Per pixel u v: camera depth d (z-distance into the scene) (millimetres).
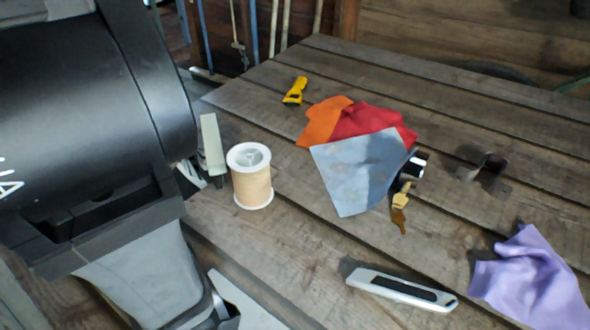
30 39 93
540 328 416
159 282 193
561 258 478
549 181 613
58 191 99
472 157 668
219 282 460
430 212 563
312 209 572
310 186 614
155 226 142
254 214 566
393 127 700
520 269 460
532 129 736
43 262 116
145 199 133
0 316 1306
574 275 450
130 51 100
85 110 93
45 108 88
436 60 1566
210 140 611
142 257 162
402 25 1561
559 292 435
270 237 530
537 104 814
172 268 191
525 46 1332
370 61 1014
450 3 1395
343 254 504
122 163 106
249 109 819
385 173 634
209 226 549
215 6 2290
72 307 449
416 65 988
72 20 102
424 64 992
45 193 97
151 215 135
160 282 194
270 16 2073
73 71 92
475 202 578
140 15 103
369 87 892
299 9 1927
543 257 468
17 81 86
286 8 1874
